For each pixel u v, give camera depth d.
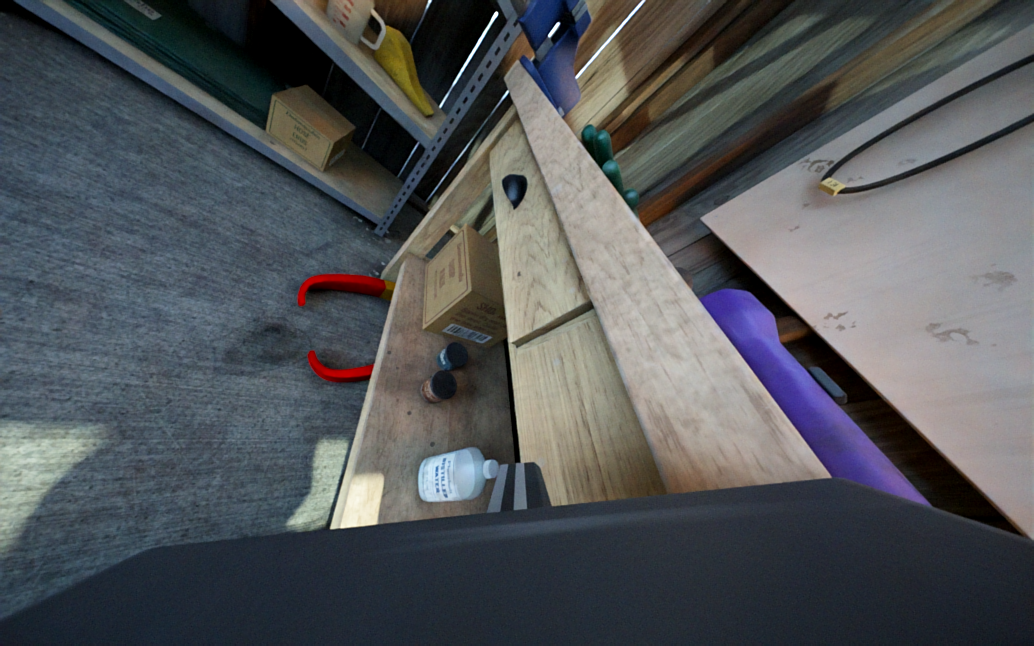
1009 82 0.417
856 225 0.479
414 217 1.350
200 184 0.658
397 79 0.770
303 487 0.552
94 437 0.395
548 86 0.477
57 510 0.351
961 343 0.360
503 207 0.423
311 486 0.562
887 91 0.597
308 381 0.647
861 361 0.415
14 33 0.523
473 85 0.695
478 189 0.693
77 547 0.350
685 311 0.111
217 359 0.538
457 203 0.722
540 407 0.211
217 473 0.471
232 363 0.553
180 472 0.441
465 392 0.756
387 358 0.607
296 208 0.839
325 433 0.625
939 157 0.439
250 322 0.610
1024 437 0.308
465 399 0.744
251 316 0.616
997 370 0.335
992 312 0.352
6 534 0.322
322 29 0.585
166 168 0.618
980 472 0.318
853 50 0.679
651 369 0.112
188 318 0.532
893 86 0.593
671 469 0.094
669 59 1.022
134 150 0.587
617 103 1.149
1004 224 0.371
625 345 0.125
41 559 0.330
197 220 0.619
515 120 0.566
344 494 0.464
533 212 0.345
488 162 0.636
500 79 1.033
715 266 0.716
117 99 0.605
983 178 0.399
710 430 0.090
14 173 0.447
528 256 0.312
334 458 0.617
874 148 0.503
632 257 0.141
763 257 0.564
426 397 0.622
